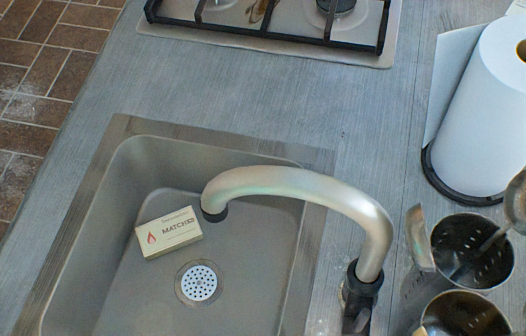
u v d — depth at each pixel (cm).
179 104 87.5
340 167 79.7
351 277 61.6
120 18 98.7
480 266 61.8
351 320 61.3
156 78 90.6
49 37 225.9
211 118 85.7
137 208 93.3
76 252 75.6
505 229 53.5
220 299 85.5
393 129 82.9
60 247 74.8
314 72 89.7
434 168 77.5
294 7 97.2
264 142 82.5
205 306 85.0
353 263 62.4
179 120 85.8
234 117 85.5
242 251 89.7
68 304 75.4
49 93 209.6
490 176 70.0
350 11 94.3
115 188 84.4
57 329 73.2
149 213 94.3
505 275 53.5
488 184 71.9
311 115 85.0
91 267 80.4
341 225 74.8
